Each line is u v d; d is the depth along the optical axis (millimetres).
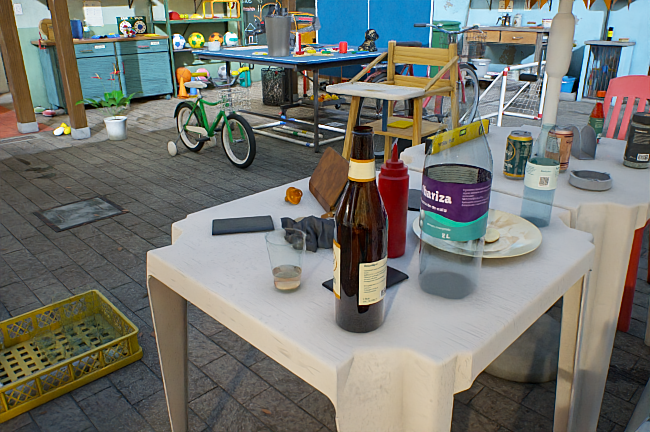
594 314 1293
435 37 7461
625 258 1229
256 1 7906
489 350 732
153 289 1038
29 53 5941
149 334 1936
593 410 1347
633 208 1190
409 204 1187
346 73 5594
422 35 4788
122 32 6514
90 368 1684
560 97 6578
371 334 733
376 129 2593
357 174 665
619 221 1208
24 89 4948
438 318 769
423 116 4187
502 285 858
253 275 896
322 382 687
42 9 5914
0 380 1683
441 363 678
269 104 6280
